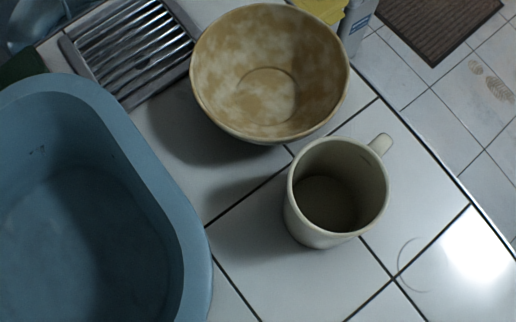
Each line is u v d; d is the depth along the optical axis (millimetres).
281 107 408
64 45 436
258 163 396
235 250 368
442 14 1468
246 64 416
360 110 418
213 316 348
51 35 450
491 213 1209
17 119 301
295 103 409
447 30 1442
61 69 433
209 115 337
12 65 399
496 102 1346
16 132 309
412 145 404
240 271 362
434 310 349
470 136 1299
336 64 376
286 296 355
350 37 1204
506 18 1485
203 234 254
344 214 373
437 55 1400
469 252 367
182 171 393
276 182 390
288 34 403
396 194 386
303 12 376
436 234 373
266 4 378
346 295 355
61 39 439
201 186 388
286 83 417
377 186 310
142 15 458
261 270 362
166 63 476
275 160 397
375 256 368
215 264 364
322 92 391
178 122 410
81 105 293
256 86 415
